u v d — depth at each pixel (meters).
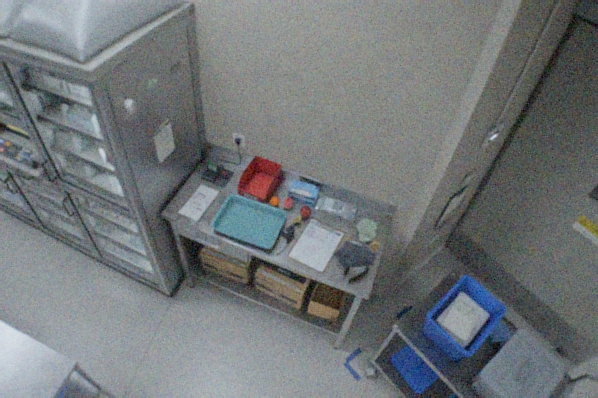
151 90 1.829
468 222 3.083
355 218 2.366
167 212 2.273
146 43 1.664
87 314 2.718
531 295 2.828
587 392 2.595
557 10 1.658
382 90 1.858
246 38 1.942
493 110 1.922
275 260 2.120
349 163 2.258
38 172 2.144
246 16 1.854
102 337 2.616
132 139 1.814
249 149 2.497
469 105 1.708
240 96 2.223
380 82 1.833
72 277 2.906
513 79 1.836
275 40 1.890
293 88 2.049
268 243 2.185
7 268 2.887
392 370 2.429
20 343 1.732
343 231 2.288
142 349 2.595
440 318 1.960
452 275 2.312
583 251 2.343
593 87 1.926
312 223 2.308
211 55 2.097
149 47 1.700
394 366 2.434
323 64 1.884
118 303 2.808
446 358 1.951
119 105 1.642
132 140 1.816
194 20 1.967
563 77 2.035
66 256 3.027
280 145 2.370
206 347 2.659
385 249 2.663
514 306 3.012
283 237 2.216
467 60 1.595
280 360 2.647
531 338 1.838
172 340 2.666
